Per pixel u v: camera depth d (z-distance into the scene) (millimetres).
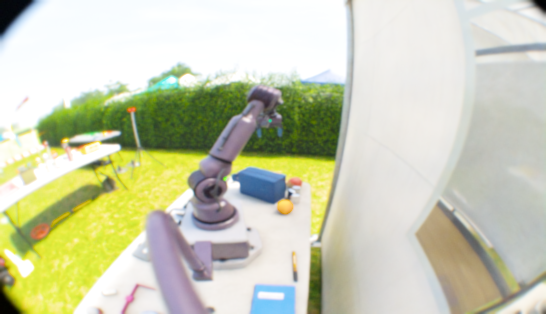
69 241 937
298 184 956
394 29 317
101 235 1165
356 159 749
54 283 420
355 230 627
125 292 296
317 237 1378
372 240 459
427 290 173
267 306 339
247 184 870
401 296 226
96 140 2298
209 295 365
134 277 365
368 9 431
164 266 92
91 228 1211
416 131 320
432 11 152
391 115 437
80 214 1360
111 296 260
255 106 428
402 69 345
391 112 436
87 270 733
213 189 408
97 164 2766
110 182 1898
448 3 104
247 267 487
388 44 379
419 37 232
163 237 121
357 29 613
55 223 1074
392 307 229
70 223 1170
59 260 674
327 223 1241
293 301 358
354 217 669
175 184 2293
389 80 425
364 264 459
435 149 260
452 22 128
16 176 1741
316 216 1765
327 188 2329
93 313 155
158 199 1908
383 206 443
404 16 245
